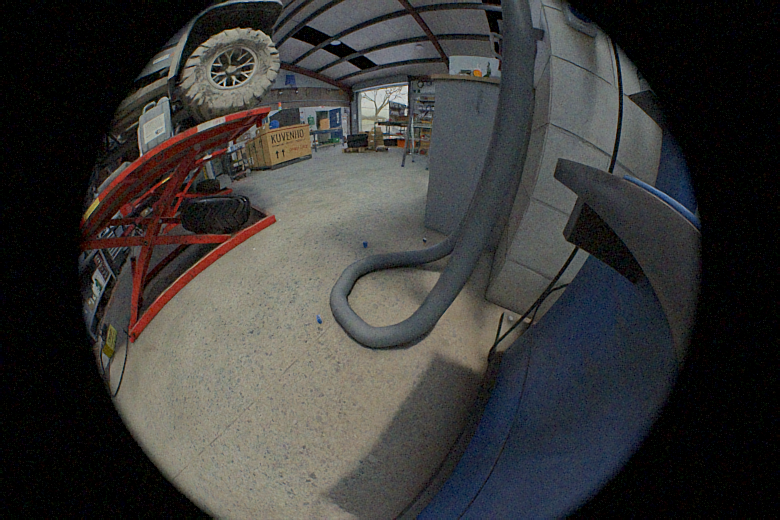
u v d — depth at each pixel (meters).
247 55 0.306
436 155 0.819
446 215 0.989
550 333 0.255
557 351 0.202
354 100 7.485
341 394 0.412
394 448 0.294
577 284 0.218
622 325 0.074
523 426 0.158
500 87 0.183
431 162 0.857
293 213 1.308
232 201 0.918
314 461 0.238
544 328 0.290
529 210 0.411
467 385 0.427
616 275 0.111
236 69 0.330
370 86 6.295
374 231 1.073
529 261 0.485
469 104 0.567
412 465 0.251
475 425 0.307
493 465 0.135
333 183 1.916
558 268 0.424
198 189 2.025
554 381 0.164
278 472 0.176
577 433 0.052
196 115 0.335
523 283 0.536
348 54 3.862
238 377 0.381
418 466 0.247
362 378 0.455
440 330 0.584
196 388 0.275
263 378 0.405
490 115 0.549
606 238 0.089
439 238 1.026
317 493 0.153
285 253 0.904
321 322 0.595
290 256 0.884
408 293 0.714
